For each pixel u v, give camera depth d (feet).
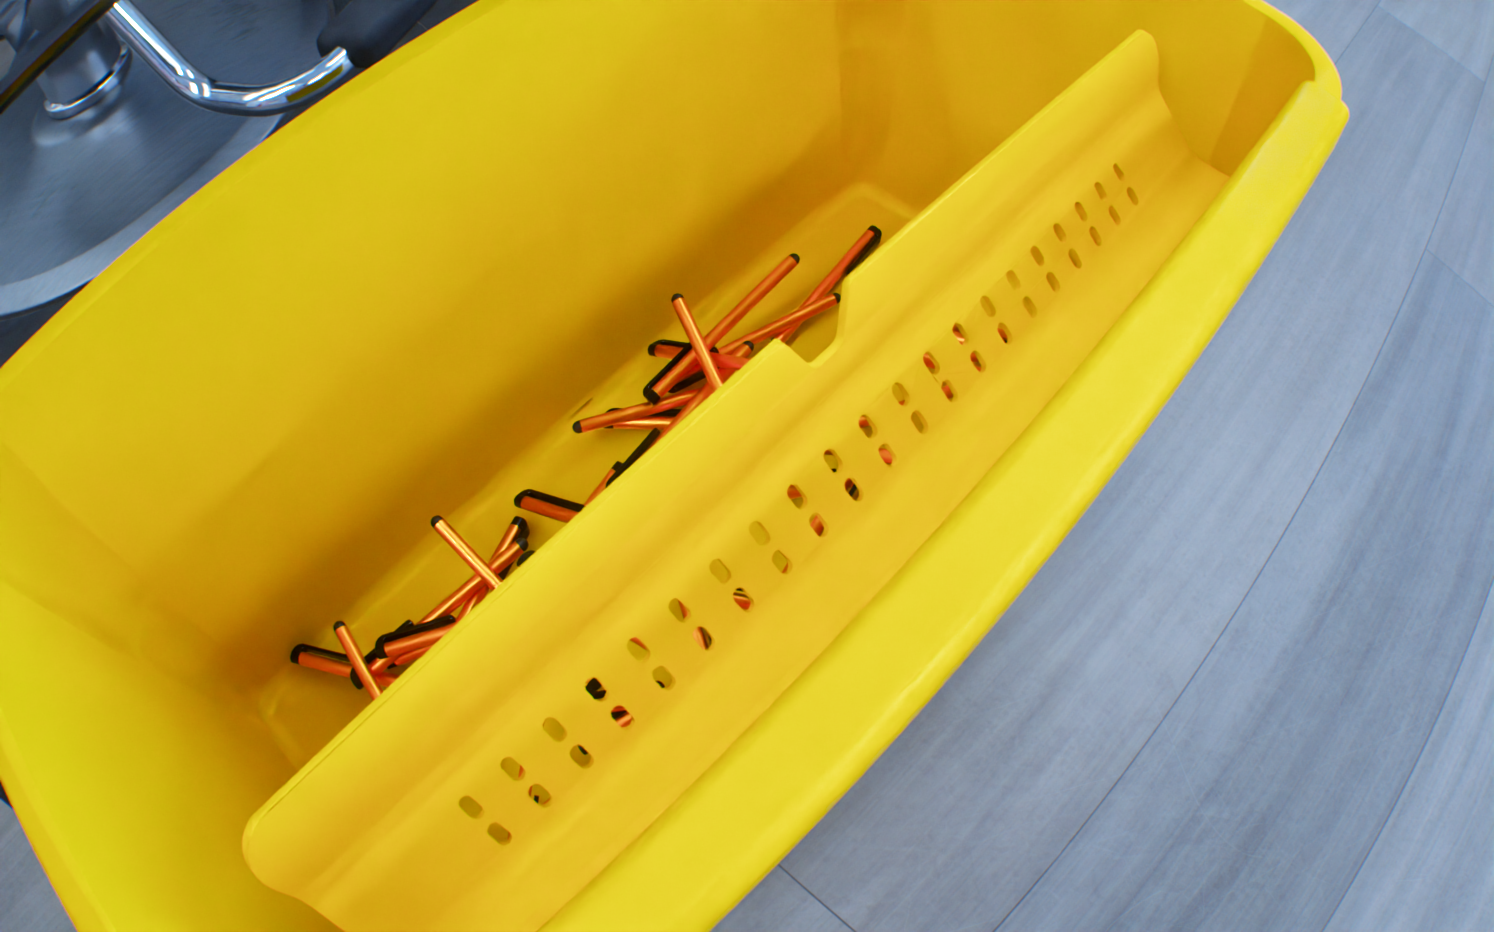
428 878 0.745
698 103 1.440
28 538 0.886
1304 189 0.884
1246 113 1.185
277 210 0.982
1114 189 1.116
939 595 0.663
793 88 1.593
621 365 1.709
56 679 0.781
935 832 1.625
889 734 0.626
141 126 2.545
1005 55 1.457
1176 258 0.816
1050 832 1.612
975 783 1.668
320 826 0.679
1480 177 2.514
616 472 1.555
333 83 1.709
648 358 1.739
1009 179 0.987
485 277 1.322
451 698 0.731
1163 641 1.786
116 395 0.930
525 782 0.788
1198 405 2.059
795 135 1.685
